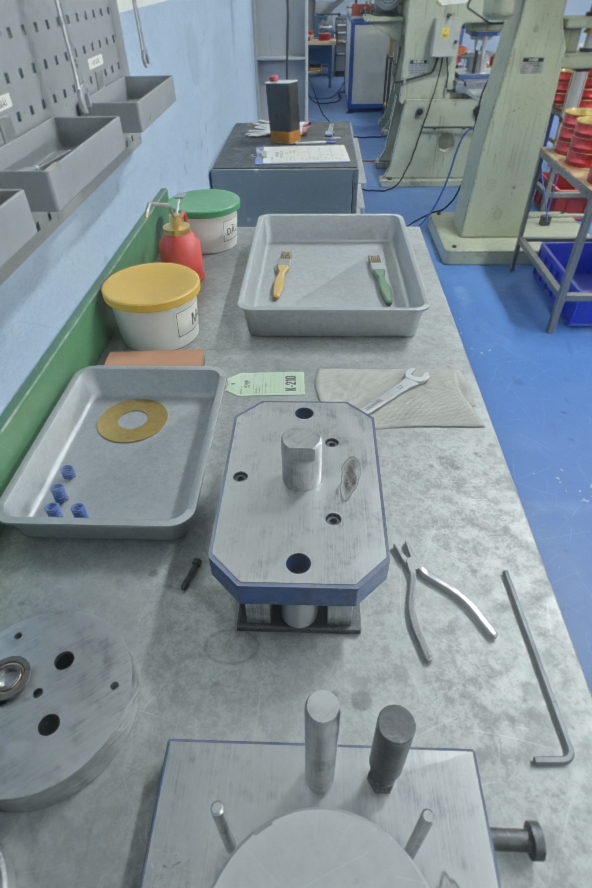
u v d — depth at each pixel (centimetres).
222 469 69.5
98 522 57.3
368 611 54.0
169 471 69.0
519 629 52.4
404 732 33.2
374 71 622.2
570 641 51.4
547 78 276.3
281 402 65.1
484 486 66.6
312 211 190.8
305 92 318.6
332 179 183.6
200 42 169.6
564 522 174.9
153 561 59.0
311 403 64.9
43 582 57.2
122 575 57.7
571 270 241.3
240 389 82.3
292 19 304.0
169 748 42.1
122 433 74.5
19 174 52.6
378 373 84.8
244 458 57.8
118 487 67.0
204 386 80.2
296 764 41.1
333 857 29.7
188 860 36.8
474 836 37.6
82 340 82.9
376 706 47.1
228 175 184.0
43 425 71.3
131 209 109.0
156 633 52.6
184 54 149.8
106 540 61.2
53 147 71.2
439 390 81.1
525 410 218.5
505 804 41.5
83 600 55.5
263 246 119.6
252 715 46.7
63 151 71.6
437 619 53.3
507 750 44.4
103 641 48.6
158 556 59.4
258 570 47.2
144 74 116.0
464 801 39.2
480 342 257.7
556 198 365.2
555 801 41.6
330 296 104.3
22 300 69.2
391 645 51.3
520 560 58.3
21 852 39.7
